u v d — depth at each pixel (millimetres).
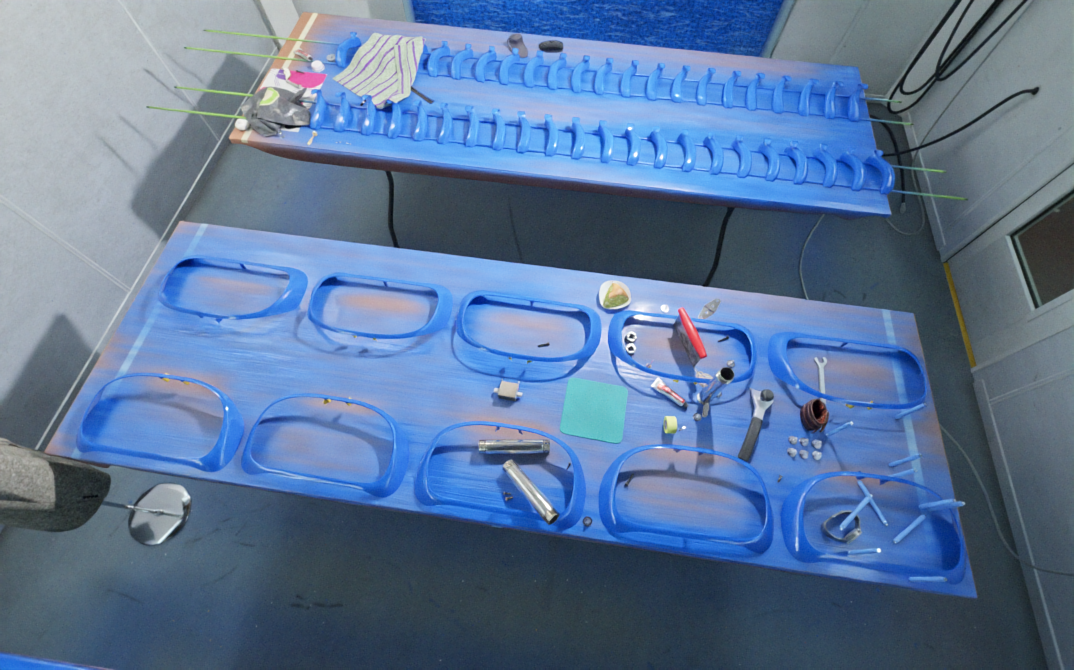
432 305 1556
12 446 1374
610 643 1802
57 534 1948
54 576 1882
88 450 1323
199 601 1849
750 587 1888
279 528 1965
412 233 2619
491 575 1898
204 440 1359
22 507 1294
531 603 1857
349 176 2793
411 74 2013
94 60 2078
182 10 2476
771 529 1250
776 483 1322
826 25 2756
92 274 2193
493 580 1890
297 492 1301
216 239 1661
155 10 2328
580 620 1834
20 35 1802
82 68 2034
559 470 1332
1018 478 1999
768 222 2675
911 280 2517
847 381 1455
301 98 1972
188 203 2663
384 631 1812
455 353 1483
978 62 2503
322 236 2605
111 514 1982
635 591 1878
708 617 1842
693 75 2057
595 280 1603
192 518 1979
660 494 1307
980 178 2393
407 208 2694
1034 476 1935
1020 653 1801
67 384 2146
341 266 1618
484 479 1320
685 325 1423
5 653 1142
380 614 1836
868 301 2460
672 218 2681
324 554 1925
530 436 1373
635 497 1303
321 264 1620
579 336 1512
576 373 1458
